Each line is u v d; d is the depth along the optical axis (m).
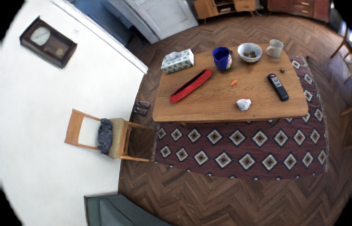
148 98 1.556
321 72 0.456
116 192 1.211
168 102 0.695
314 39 0.483
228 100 0.511
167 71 0.772
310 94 0.540
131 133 1.493
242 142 0.801
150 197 1.013
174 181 0.966
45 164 0.482
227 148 0.847
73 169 0.770
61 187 0.570
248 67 0.506
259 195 0.573
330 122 0.347
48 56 0.451
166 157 1.094
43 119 0.533
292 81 0.354
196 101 0.599
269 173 0.599
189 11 1.407
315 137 0.439
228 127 0.902
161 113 0.693
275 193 0.506
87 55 0.921
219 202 0.707
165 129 1.219
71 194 0.648
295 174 0.465
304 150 0.481
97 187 0.982
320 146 0.381
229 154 0.822
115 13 2.459
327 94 0.400
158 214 0.891
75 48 0.696
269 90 0.416
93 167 1.001
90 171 0.955
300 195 0.356
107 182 1.128
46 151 0.527
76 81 0.857
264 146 0.696
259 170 0.652
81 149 0.905
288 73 0.373
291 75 0.361
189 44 1.566
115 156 0.834
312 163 0.392
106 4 2.032
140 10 1.365
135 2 1.184
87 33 0.835
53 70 0.586
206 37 1.444
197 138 1.008
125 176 1.292
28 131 0.361
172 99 0.621
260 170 0.648
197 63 0.692
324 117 0.406
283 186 0.492
